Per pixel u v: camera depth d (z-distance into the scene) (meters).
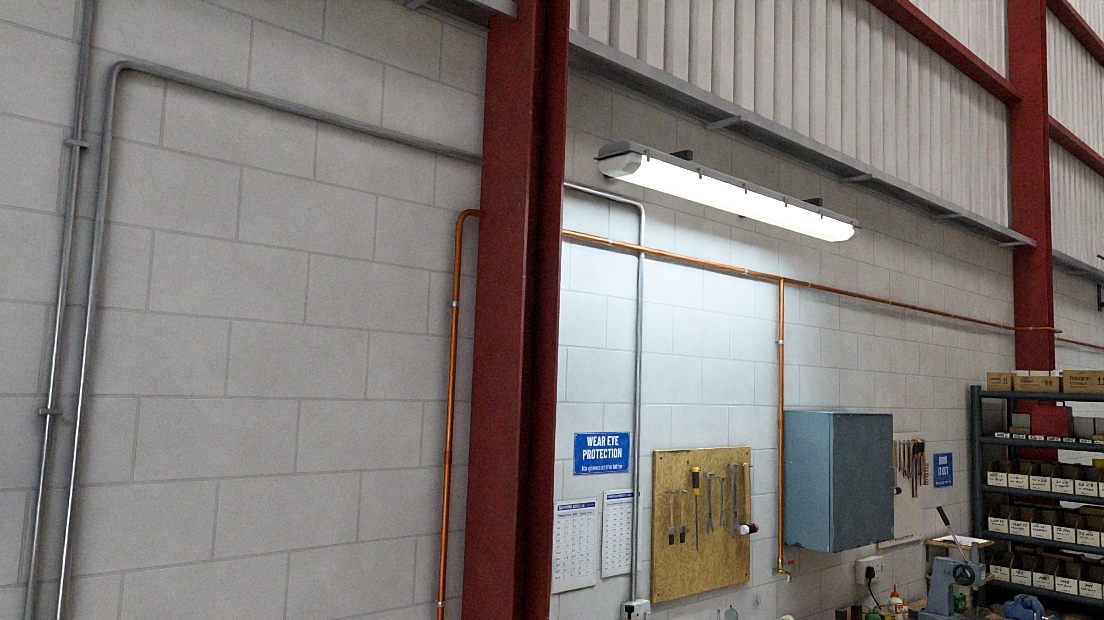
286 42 2.186
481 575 2.431
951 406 5.192
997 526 5.172
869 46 4.768
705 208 3.468
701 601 3.308
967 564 4.108
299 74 2.207
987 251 5.781
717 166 3.546
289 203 2.168
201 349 1.991
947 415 5.140
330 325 2.232
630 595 3.016
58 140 1.803
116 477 1.848
